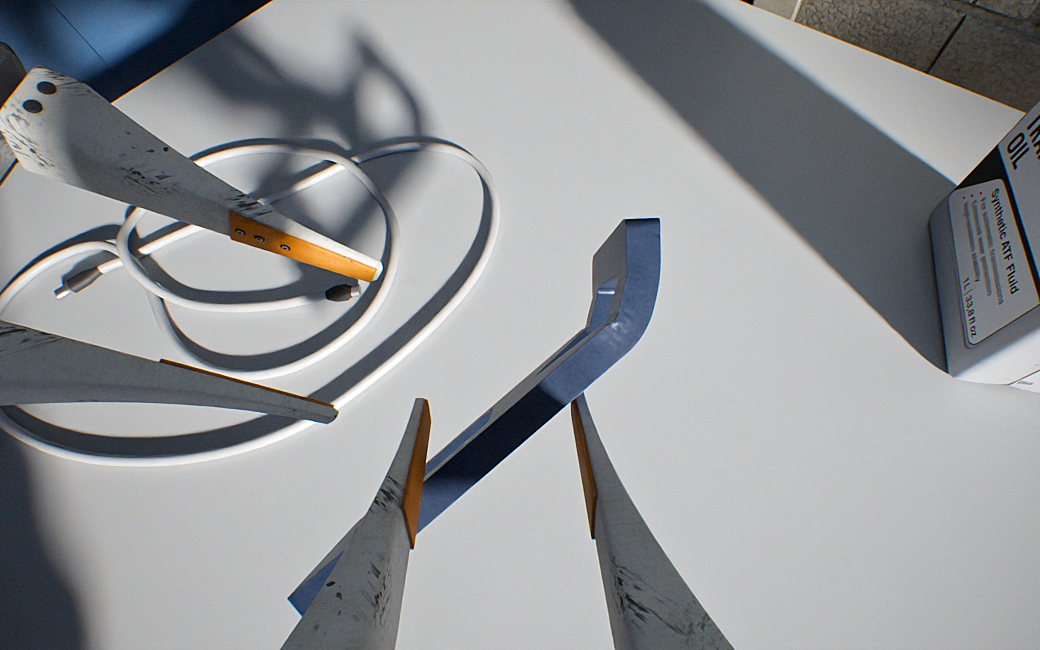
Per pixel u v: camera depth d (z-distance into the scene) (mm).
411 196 452
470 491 335
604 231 416
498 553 317
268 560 329
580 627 296
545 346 376
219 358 398
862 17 565
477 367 374
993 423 322
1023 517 298
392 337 392
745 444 331
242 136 508
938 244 367
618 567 127
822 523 307
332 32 569
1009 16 483
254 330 407
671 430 340
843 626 284
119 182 174
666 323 375
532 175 449
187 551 336
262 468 356
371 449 354
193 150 506
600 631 294
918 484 311
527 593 306
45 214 487
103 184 176
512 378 367
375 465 349
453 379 371
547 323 384
